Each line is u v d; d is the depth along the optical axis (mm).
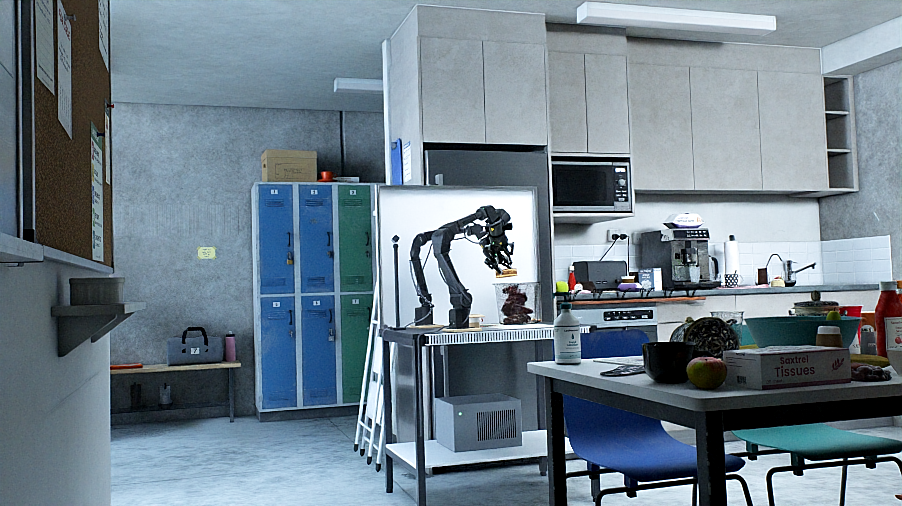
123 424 6180
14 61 1027
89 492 1758
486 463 4279
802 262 5698
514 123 4431
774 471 2433
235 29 4648
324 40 4896
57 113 1327
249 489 4005
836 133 5549
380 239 3917
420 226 4006
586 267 4961
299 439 5317
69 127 1442
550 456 2279
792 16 4731
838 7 4603
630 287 4691
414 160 4368
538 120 4474
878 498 3522
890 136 5178
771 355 1628
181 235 6378
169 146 6389
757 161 5193
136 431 5853
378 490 3900
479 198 4112
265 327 6088
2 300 996
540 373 2237
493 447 3665
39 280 1229
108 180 2071
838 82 5527
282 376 6106
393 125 4819
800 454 2374
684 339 1879
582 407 2607
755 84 5220
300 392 6138
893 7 4638
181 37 4766
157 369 5973
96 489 1877
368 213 6370
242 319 6479
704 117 5094
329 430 5623
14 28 1031
